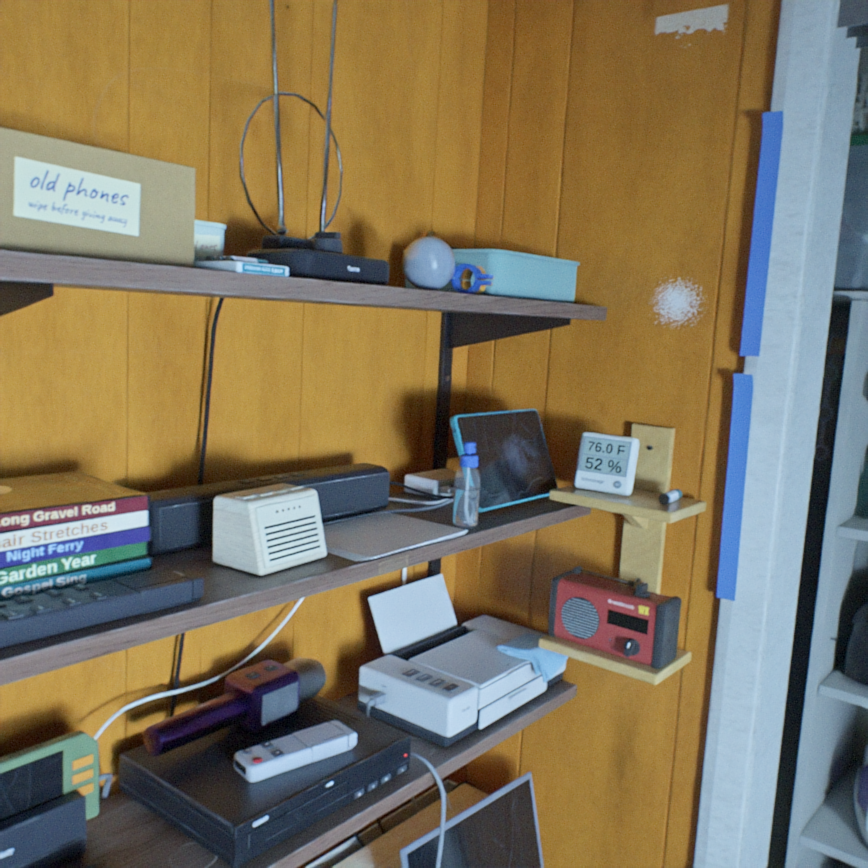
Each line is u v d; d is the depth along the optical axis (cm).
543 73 126.9
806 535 196.9
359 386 120.5
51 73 82.1
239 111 99.2
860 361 153.9
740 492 111.7
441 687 110.1
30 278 58.1
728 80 110.3
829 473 192.8
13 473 84.1
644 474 120.2
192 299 97.5
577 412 127.5
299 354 111.1
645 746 124.5
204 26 94.3
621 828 128.0
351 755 95.9
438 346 133.1
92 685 93.8
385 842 126.5
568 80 124.7
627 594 113.7
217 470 103.2
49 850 80.2
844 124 110.2
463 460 104.1
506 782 140.7
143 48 89.0
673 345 117.5
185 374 98.0
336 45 109.3
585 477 117.0
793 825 163.8
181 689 99.8
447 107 127.6
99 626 67.1
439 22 123.9
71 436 88.3
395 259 123.0
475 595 141.9
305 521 86.7
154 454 96.2
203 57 94.6
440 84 125.7
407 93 120.5
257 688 98.4
